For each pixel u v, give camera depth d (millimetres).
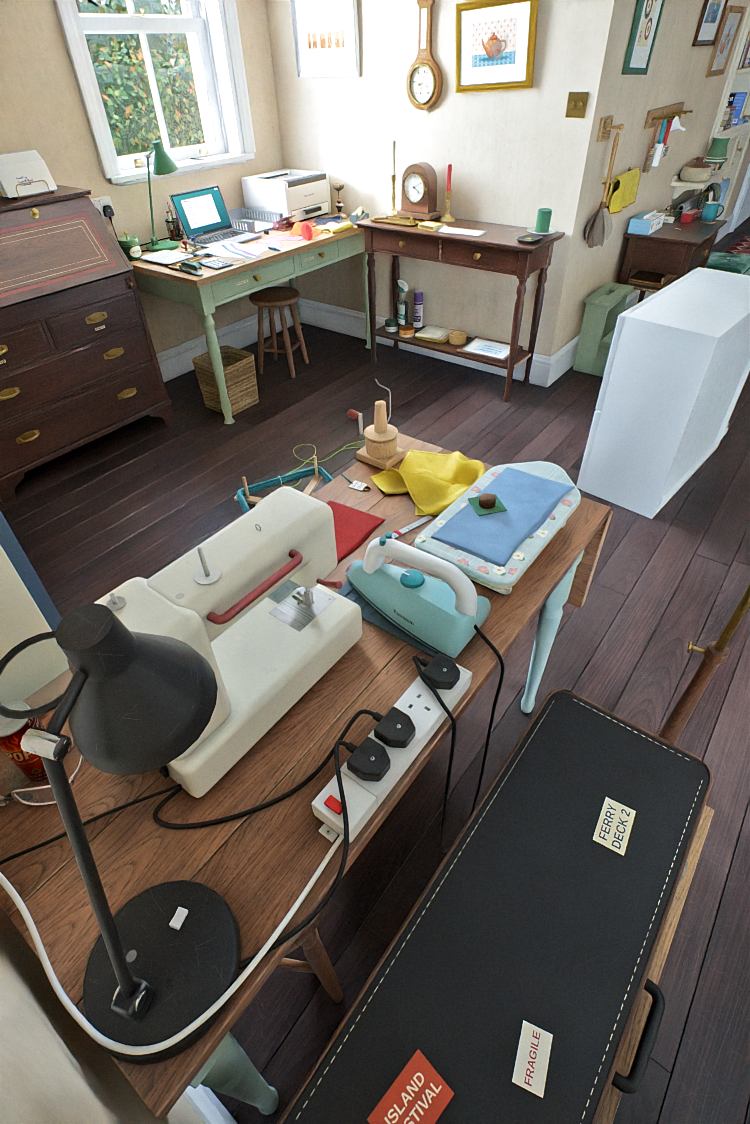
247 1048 1166
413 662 951
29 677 941
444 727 859
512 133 2777
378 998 719
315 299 4098
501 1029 693
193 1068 580
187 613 660
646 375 2135
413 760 821
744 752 1618
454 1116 638
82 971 642
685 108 3469
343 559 1148
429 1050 681
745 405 3134
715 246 5517
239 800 784
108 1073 668
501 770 940
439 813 1513
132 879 712
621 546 2290
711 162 4034
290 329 4171
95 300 2597
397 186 3274
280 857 727
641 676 1820
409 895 1368
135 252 2846
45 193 2478
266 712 822
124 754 462
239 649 873
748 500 2494
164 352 3488
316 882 704
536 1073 663
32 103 2516
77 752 844
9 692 923
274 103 3442
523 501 1149
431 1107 644
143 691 453
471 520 1109
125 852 736
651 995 776
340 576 1111
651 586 2118
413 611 953
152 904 671
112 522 2497
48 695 921
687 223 3511
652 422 2208
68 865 726
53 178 2687
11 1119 369
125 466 2835
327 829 747
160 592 685
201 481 2718
